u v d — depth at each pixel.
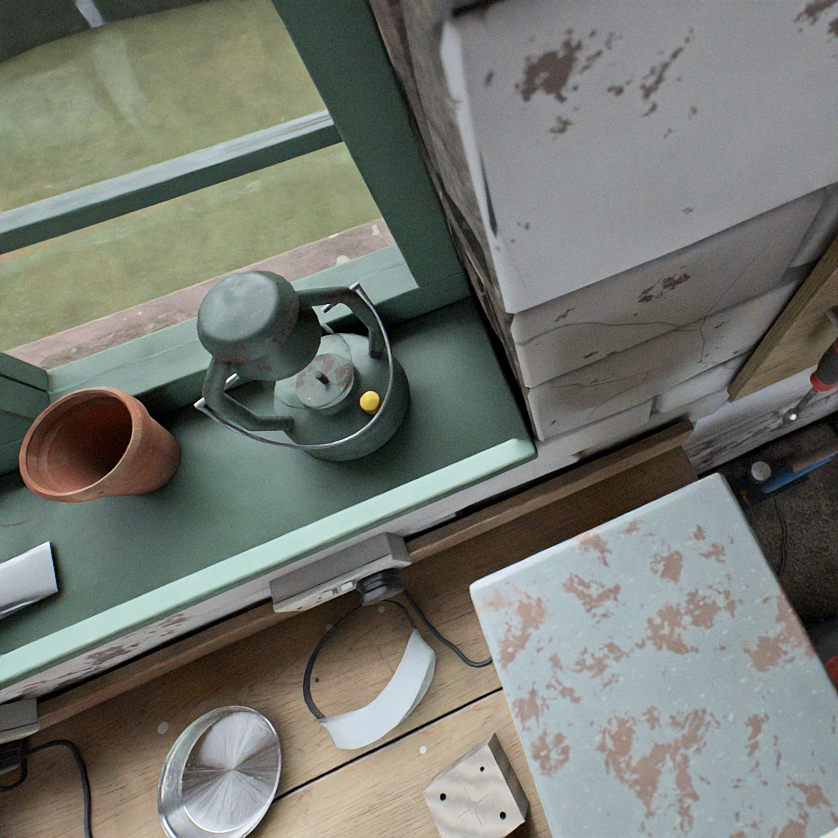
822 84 0.288
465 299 0.731
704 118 0.274
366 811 0.772
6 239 0.443
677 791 0.274
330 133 0.478
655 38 0.219
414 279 0.679
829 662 1.550
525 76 0.210
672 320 0.492
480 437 0.662
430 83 0.284
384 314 0.690
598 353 0.490
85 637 0.588
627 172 0.287
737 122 0.287
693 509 0.324
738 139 0.300
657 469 0.942
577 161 0.264
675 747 0.281
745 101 0.275
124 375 0.638
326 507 0.634
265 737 0.796
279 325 0.459
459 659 0.840
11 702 0.727
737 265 0.447
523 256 0.315
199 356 0.646
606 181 0.286
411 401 0.679
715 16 0.222
